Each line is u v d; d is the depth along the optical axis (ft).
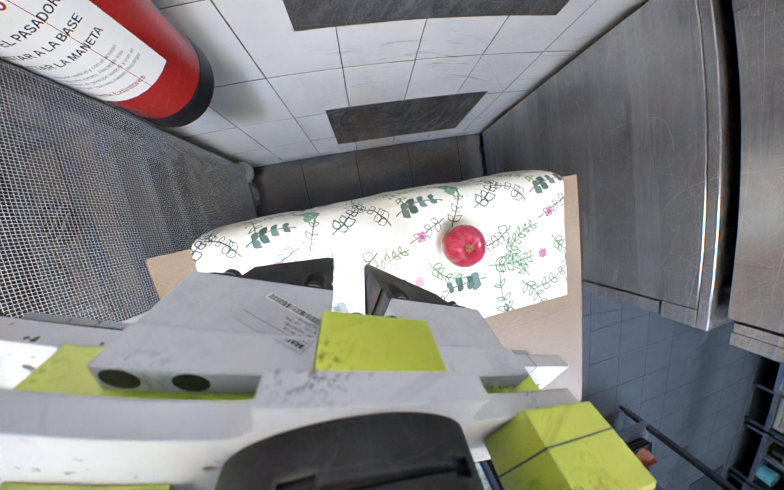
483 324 0.268
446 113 2.793
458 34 1.515
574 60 1.808
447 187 1.303
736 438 6.601
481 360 0.207
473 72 2.008
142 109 0.921
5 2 0.397
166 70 0.848
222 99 1.732
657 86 1.310
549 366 0.287
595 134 1.796
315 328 0.179
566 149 2.103
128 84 0.776
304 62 1.534
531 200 1.280
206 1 0.976
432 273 1.300
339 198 3.696
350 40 1.418
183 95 0.976
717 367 5.711
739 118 1.079
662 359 5.292
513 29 1.528
